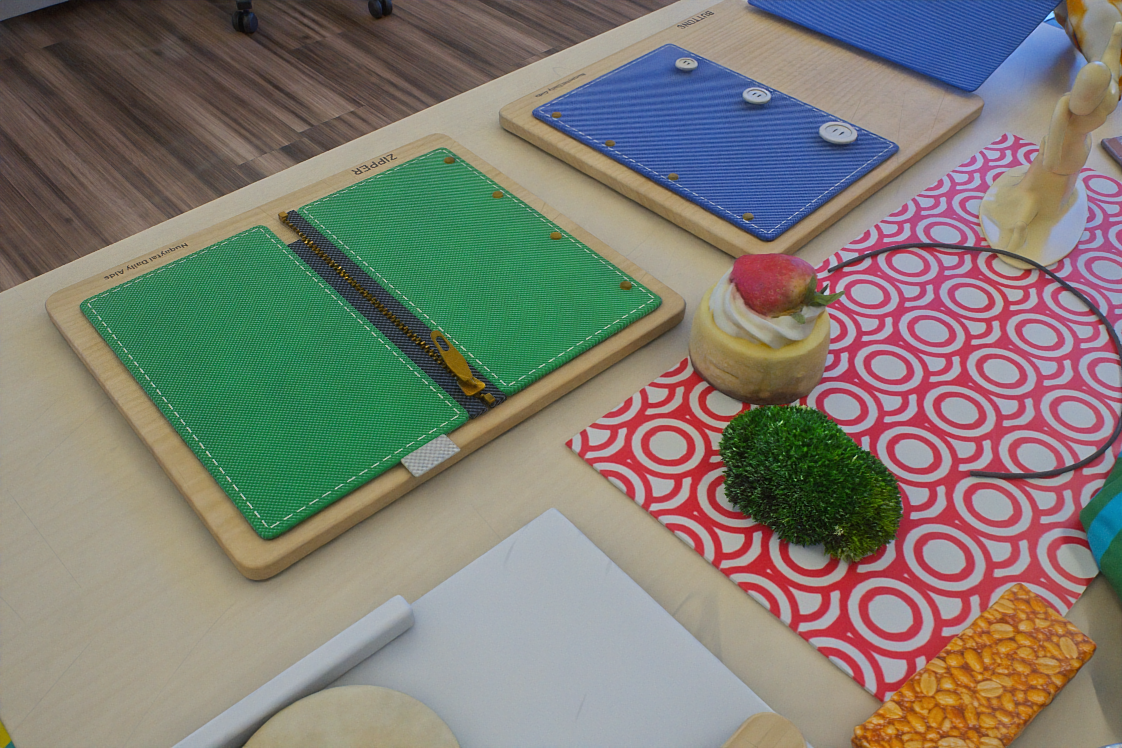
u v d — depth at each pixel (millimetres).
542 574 451
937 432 533
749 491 483
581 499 499
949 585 464
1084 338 589
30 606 450
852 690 427
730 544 478
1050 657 422
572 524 472
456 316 571
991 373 566
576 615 436
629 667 418
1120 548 460
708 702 408
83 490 498
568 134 719
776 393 541
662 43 827
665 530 487
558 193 691
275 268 599
